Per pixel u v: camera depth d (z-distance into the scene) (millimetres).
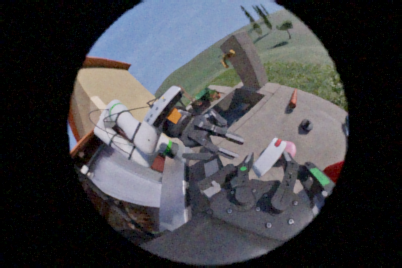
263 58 2652
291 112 160
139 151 330
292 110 158
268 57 2321
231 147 278
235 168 88
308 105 103
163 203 242
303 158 75
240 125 313
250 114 307
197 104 3263
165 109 112
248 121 294
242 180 51
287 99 190
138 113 1864
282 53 1579
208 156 120
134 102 1860
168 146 474
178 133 149
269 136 194
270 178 120
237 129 313
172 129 153
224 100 596
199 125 149
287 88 205
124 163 849
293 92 160
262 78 306
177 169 383
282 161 63
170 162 487
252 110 310
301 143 97
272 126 202
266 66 1906
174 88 121
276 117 204
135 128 193
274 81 1252
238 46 201
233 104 636
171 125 154
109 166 439
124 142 262
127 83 1729
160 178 1477
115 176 452
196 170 1322
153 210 988
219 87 2070
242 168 75
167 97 112
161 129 165
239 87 518
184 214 154
